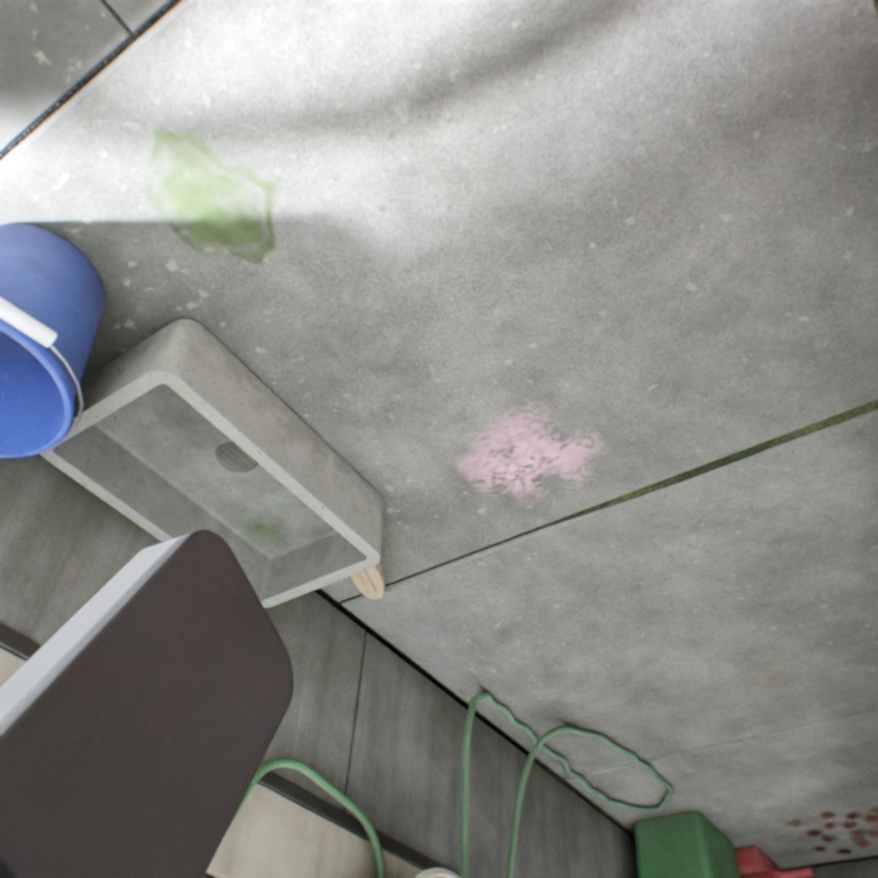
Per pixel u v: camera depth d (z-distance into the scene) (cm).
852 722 183.9
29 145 93.3
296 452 117.3
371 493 131.3
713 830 227.8
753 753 197.3
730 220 96.2
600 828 223.2
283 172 94.3
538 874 185.7
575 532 139.4
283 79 86.7
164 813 6.4
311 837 129.7
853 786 208.5
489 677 176.4
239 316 109.5
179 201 97.4
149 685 6.7
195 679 7.3
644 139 89.7
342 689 150.8
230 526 136.4
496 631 163.1
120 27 83.8
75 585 110.4
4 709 5.7
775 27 81.0
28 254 95.5
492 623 161.0
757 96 85.8
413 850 149.9
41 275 94.4
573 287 103.9
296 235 100.2
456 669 174.6
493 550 144.3
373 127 90.0
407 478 131.4
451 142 90.9
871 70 83.5
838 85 84.7
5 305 83.7
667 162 91.5
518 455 126.5
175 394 115.4
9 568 103.1
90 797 5.8
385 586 154.8
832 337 107.8
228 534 135.9
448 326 109.2
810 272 100.8
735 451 123.8
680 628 159.4
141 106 89.5
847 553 140.3
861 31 80.9
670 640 162.7
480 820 173.7
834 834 232.4
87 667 6.2
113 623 6.5
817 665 167.0
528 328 108.9
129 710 6.4
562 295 104.8
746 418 118.8
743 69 84.0
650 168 92.1
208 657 7.5
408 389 117.6
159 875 6.2
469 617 159.8
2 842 5.1
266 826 122.7
